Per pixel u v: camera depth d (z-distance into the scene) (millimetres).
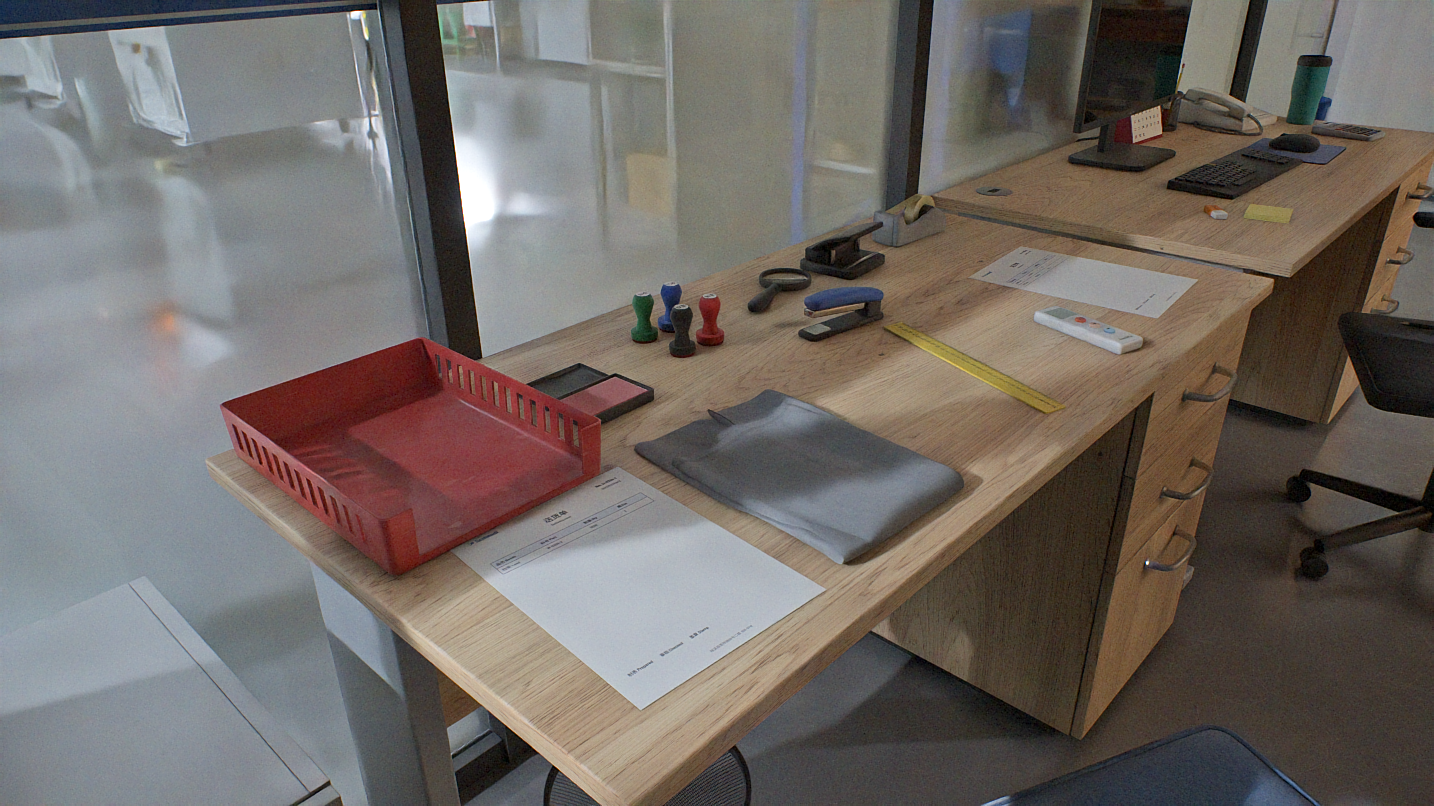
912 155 1966
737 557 895
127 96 965
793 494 977
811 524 908
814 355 1307
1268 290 1542
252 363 1139
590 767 677
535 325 1436
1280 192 2027
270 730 860
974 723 1686
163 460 1097
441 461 1055
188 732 859
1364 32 4627
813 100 1754
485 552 908
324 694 1356
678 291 1367
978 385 1217
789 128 1728
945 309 1453
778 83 1671
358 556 906
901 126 1944
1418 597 1977
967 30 2062
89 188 964
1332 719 1683
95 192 969
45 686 914
